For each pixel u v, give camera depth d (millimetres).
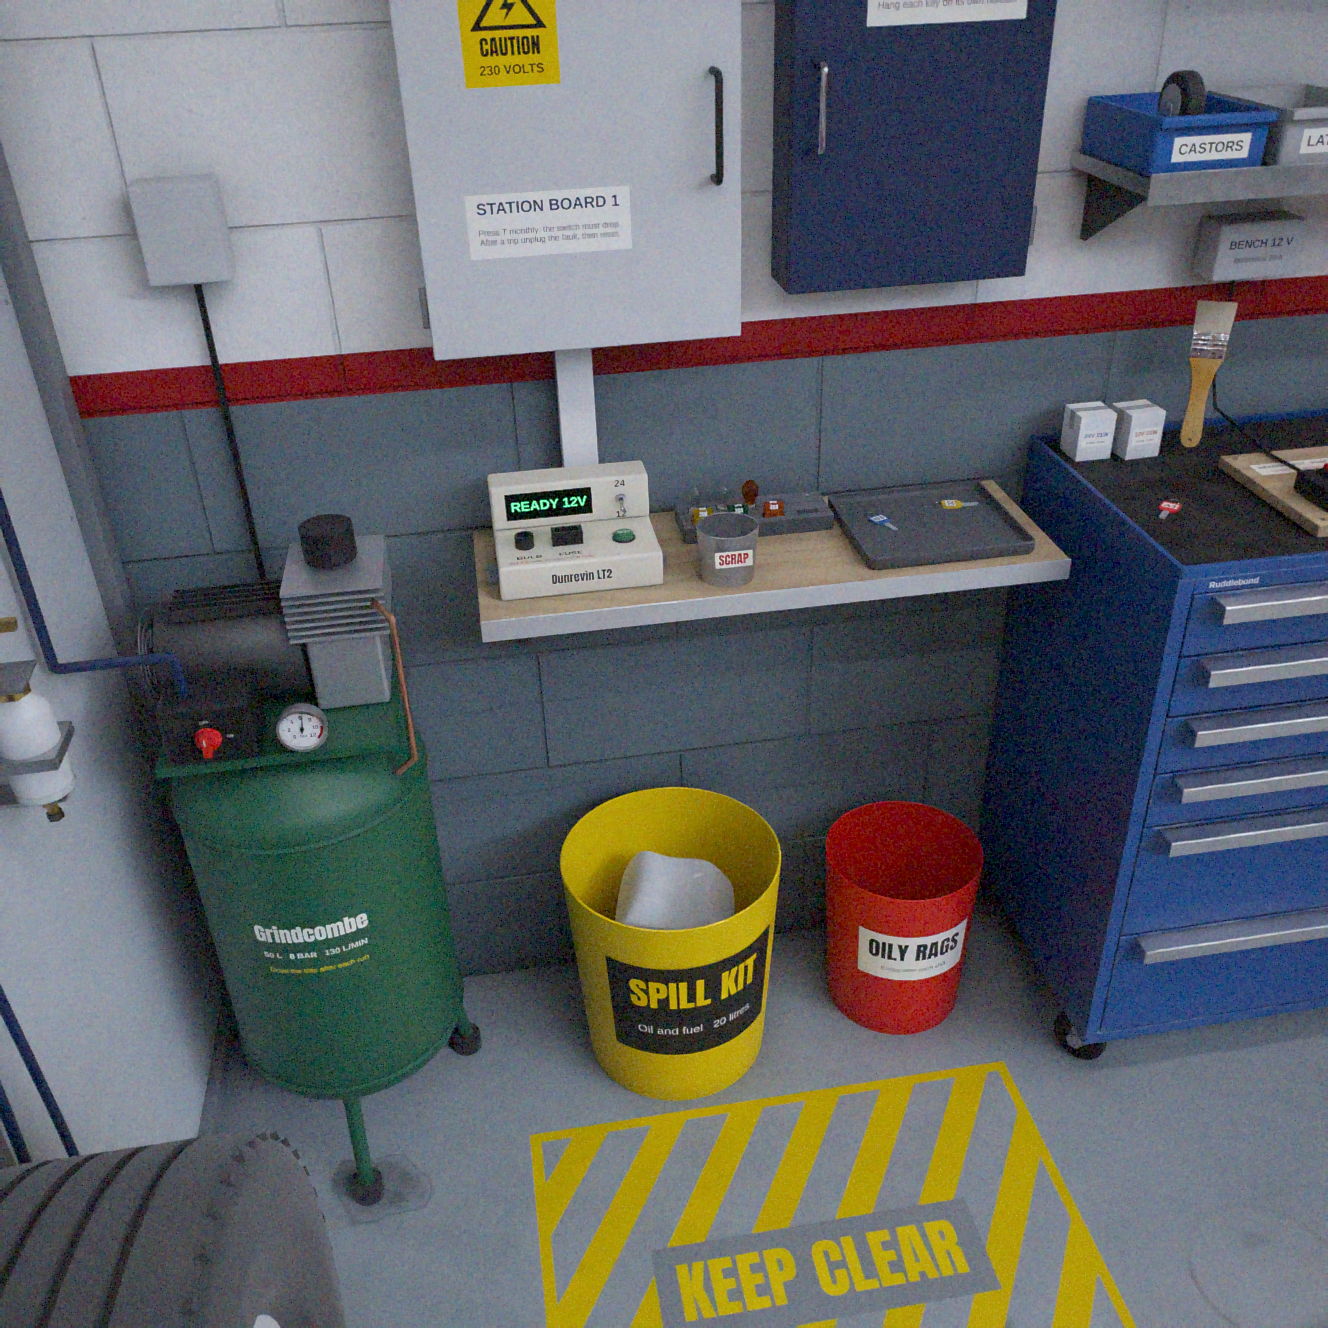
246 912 1672
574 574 1678
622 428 1833
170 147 1551
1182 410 1966
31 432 1577
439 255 1543
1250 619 1567
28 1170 962
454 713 2036
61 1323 768
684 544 1813
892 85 1555
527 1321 1768
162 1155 950
